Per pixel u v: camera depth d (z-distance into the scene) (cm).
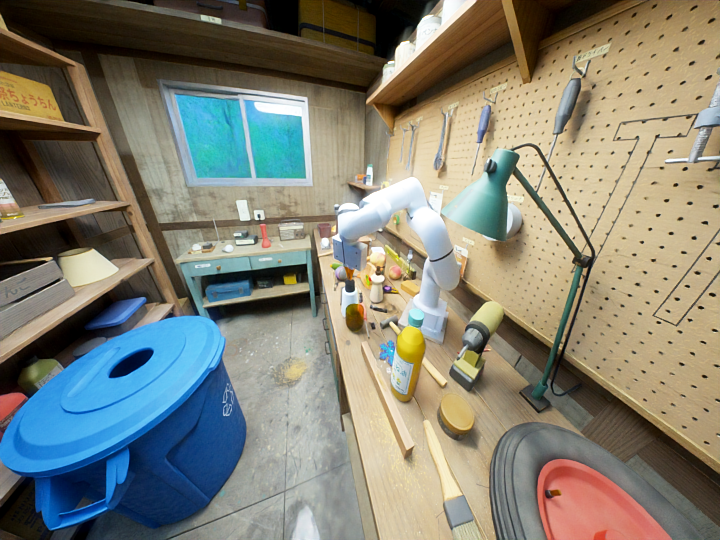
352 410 48.5
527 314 53.0
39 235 89.8
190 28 94.2
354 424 45.8
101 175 124.6
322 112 161.7
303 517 79.7
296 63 129.2
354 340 69.6
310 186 181.8
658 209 29.7
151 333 77.0
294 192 178.8
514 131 51.6
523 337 57.4
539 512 28.5
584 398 43.6
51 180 93.0
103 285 90.4
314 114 160.2
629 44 30.4
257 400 123.1
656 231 30.2
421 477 37.4
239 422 97.0
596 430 41.5
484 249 65.2
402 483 36.5
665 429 29.8
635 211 32.3
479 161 63.6
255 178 165.5
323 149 173.3
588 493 31.6
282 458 97.7
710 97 23.9
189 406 63.6
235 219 169.5
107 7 78.4
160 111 126.1
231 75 132.3
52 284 76.2
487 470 38.3
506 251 57.6
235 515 78.6
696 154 24.1
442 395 52.7
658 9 26.9
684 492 29.5
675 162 26.1
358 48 121.1
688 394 27.7
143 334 76.2
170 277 167.8
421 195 55.8
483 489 35.8
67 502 44.8
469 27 48.4
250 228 177.1
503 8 41.5
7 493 49.7
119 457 48.3
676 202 27.9
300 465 95.7
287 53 117.5
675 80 26.5
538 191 47.6
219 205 161.1
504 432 44.6
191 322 85.5
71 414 49.6
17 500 55.3
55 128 78.0
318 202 190.2
